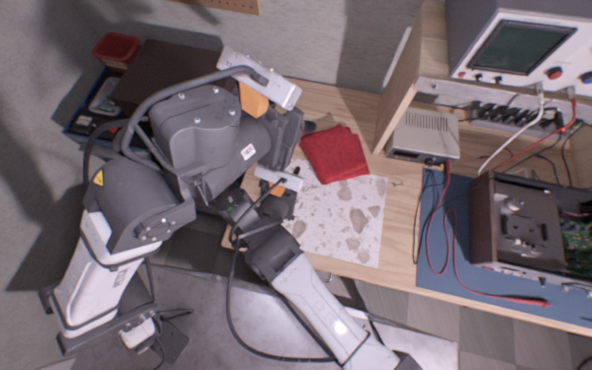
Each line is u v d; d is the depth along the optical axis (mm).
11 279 947
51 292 311
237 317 706
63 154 1036
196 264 1623
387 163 881
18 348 1026
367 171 857
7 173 865
